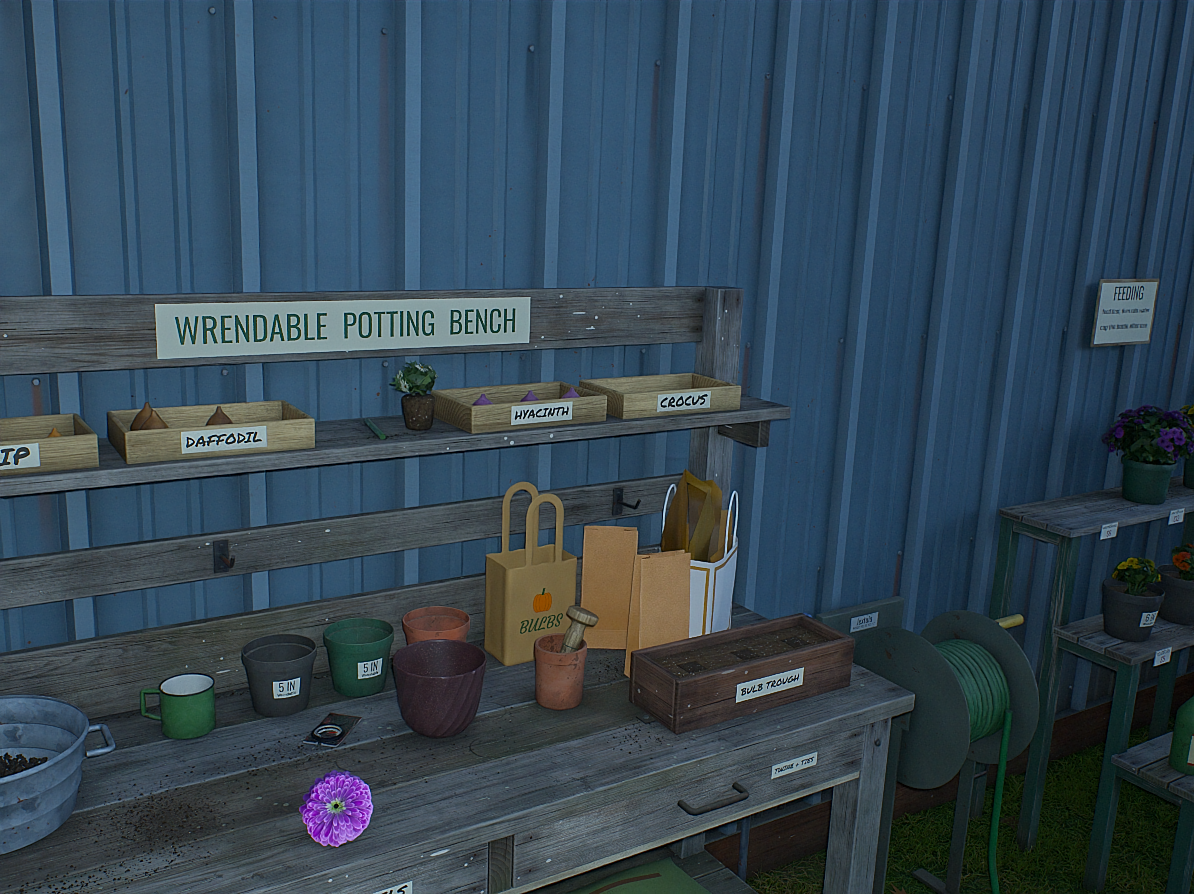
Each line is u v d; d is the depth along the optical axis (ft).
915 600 10.343
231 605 6.881
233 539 6.454
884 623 9.906
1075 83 10.132
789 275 8.767
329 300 6.457
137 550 6.173
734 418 7.473
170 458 5.594
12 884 4.783
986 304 10.099
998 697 8.882
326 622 6.887
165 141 6.109
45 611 6.298
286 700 6.321
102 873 4.882
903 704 6.963
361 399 7.047
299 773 5.768
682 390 7.270
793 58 8.211
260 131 6.369
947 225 9.535
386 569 7.407
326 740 6.076
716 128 8.064
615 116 7.608
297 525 6.649
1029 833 10.498
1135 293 11.006
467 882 5.519
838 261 9.019
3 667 5.926
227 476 6.694
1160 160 10.980
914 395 9.862
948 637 9.478
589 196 7.625
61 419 5.775
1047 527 9.995
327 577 7.189
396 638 7.178
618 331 7.598
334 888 5.010
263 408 6.325
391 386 7.144
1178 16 10.694
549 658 6.501
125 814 5.326
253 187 6.325
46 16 5.601
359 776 5.764
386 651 6.655
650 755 6.103
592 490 7.768
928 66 9.094
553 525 7.653
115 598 6.492
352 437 6.266
